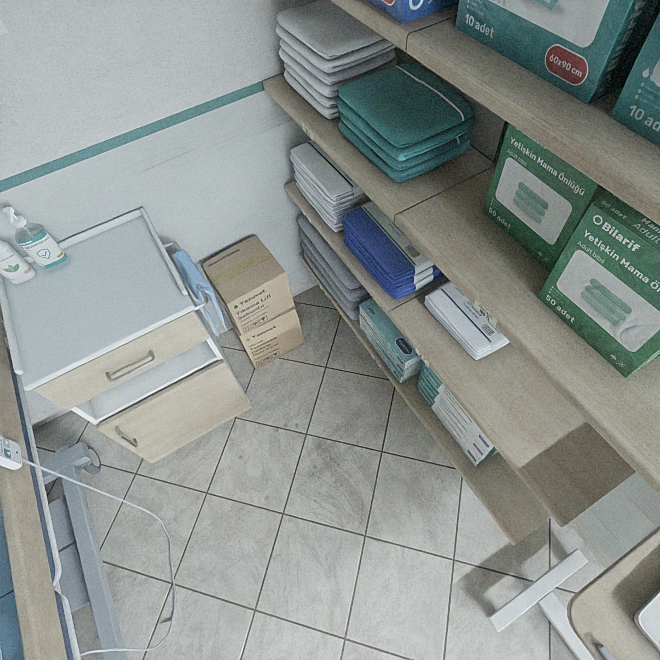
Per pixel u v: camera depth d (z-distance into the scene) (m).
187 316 1.214
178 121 1.262
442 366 1.171
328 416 1.835
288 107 1.204
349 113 1.025
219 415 1.726
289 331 1.872
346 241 1.418
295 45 1.101
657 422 0.677
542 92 0.547
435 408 1.469
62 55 1.016
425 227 0.927
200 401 1.576
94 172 1.245
